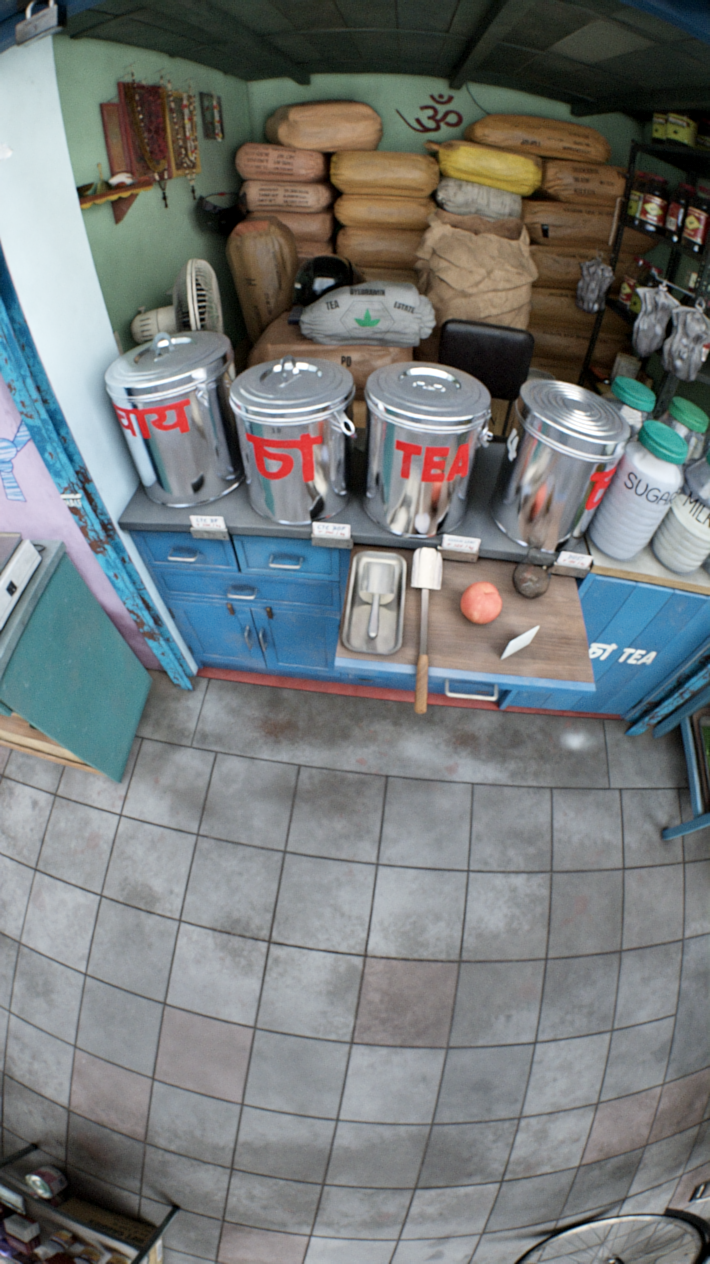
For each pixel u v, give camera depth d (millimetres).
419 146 1620
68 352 720
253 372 831
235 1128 835
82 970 1117
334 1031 1042
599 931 1134
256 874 1326
